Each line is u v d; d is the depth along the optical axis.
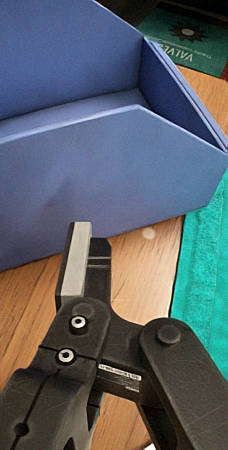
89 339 0.068
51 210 0.193
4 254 0.218
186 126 0.256
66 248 0.097
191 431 0.051
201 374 0.061
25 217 0.189
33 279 0.241
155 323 0.072
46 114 0.307
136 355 0.071
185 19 0.711
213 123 0.228
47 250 0.235
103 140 0.157
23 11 0.220
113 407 0.204
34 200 0.178
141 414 0.076
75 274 0.087
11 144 0.138
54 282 0.240
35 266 0.245
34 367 0.062
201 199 0.252
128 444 0.193
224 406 0.055
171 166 0.197
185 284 0.240
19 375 0.055
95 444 0.193
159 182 0.208
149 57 0.277
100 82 0.305
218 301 0.235
